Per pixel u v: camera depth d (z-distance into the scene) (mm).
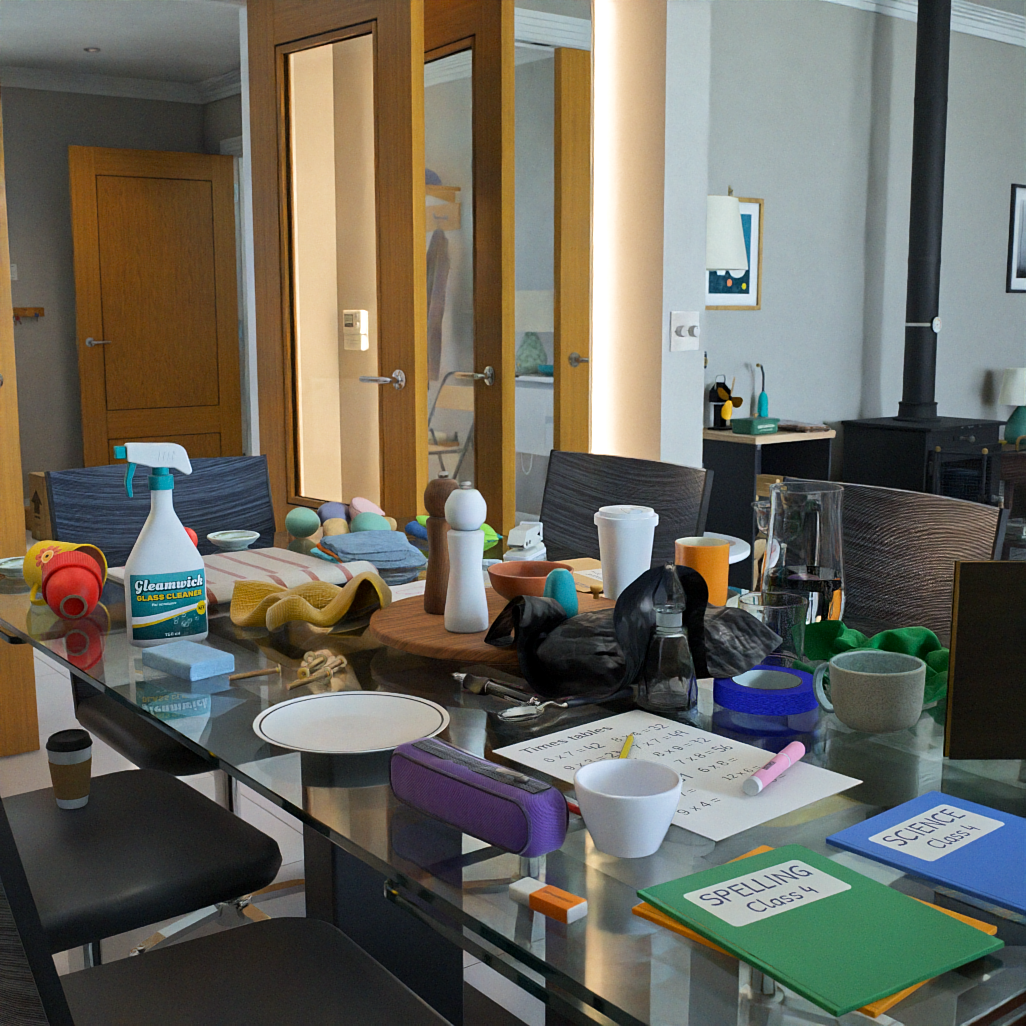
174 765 2163
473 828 1080
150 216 7093
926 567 2110
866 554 2217
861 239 5342
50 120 7060
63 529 2445
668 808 1046
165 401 7283
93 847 1768
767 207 4977
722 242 4330
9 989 991
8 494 3377
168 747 2176
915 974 849
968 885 991
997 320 6016
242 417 7616
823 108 5101
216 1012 1352
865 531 2223
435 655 1578
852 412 5448
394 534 2337
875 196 5363
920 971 852
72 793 1892
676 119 2758
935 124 4985
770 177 4966
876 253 5413
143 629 1701
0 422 3341
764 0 4827
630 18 2790
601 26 2864
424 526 2518
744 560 4671
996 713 1274
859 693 1342
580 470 2740
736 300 4923
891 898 959
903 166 5451
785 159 5005
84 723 2403
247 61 3690
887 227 5436
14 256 7040
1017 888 985
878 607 2186
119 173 6962
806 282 5168
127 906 1618
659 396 2839
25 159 7007
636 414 2903
